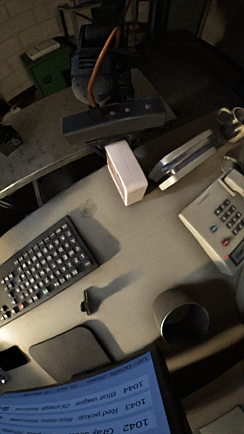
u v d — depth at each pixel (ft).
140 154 1.497
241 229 1.213
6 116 4.072
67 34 3.459
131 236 1.386
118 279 1.332
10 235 1.381
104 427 0.358
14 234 1.383
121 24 0.543
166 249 1.370
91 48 0.551
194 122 1.564
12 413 0.463
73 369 1.144
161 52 5.490
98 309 1.291
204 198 1.337
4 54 2.890
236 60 5.047
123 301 1.304
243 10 2.290
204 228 1.264
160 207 1.423
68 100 2.184
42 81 3.881
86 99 0.662
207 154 1.155
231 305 1.284
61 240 1.316
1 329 1.227
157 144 1.514
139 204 1.426
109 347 1.233
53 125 2.109
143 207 1.422
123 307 1.296
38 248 1.308
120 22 0.507
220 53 5.444
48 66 3.503
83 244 1.324
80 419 0.433
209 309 1.284
